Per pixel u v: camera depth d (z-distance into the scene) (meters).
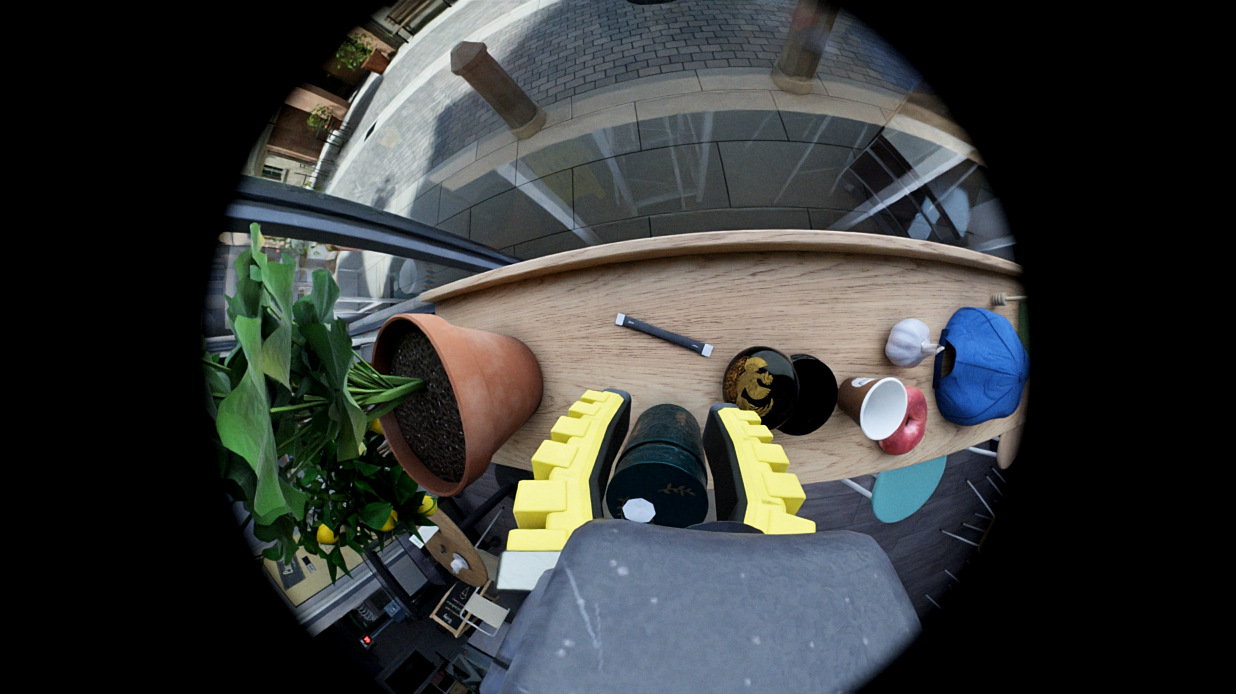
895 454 0.174
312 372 0.069
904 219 0.653
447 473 0.197
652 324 0.262
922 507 0.802
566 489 0.052
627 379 0.276
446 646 2.517
